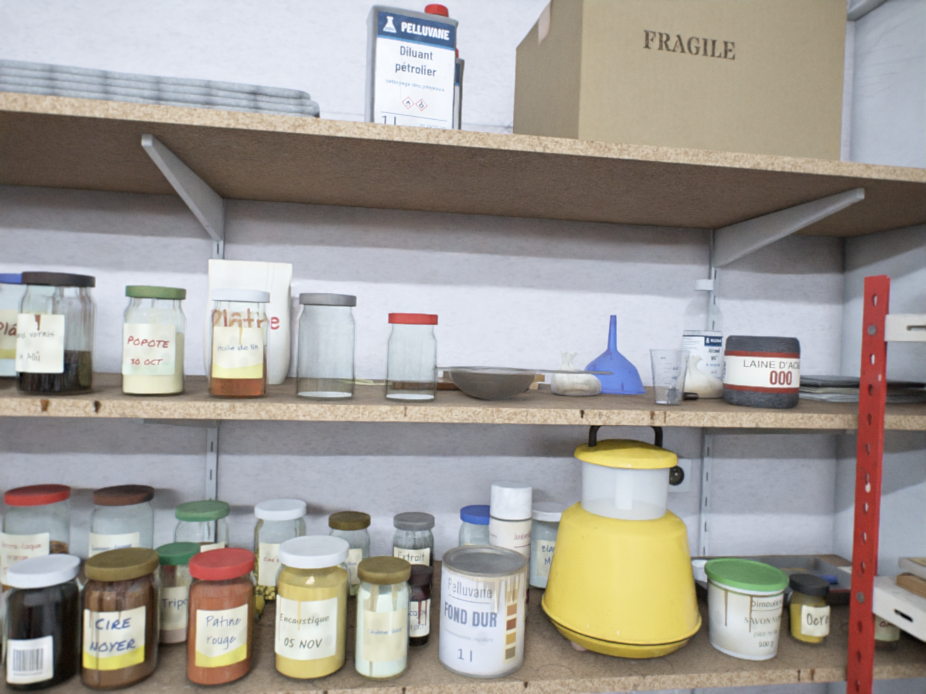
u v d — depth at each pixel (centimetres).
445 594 84.2
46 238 113.5
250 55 117.9
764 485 134.3
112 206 115.0
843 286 136.1
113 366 115.5
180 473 117.5
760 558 123.9
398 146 79.9
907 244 120.2
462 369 85.2
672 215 117.1
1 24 111.8
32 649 73.8
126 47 114.8
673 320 130.7
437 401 84.8
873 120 129.5
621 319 129.1
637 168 86.1
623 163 83.9
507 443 126.2
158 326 77.8
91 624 75.1
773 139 91.0
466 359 124.7
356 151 82.8
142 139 78.3
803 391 114.1
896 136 123.6
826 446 136.2
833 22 93.0
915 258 118.4
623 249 128.9
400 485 123.3
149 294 77.5
